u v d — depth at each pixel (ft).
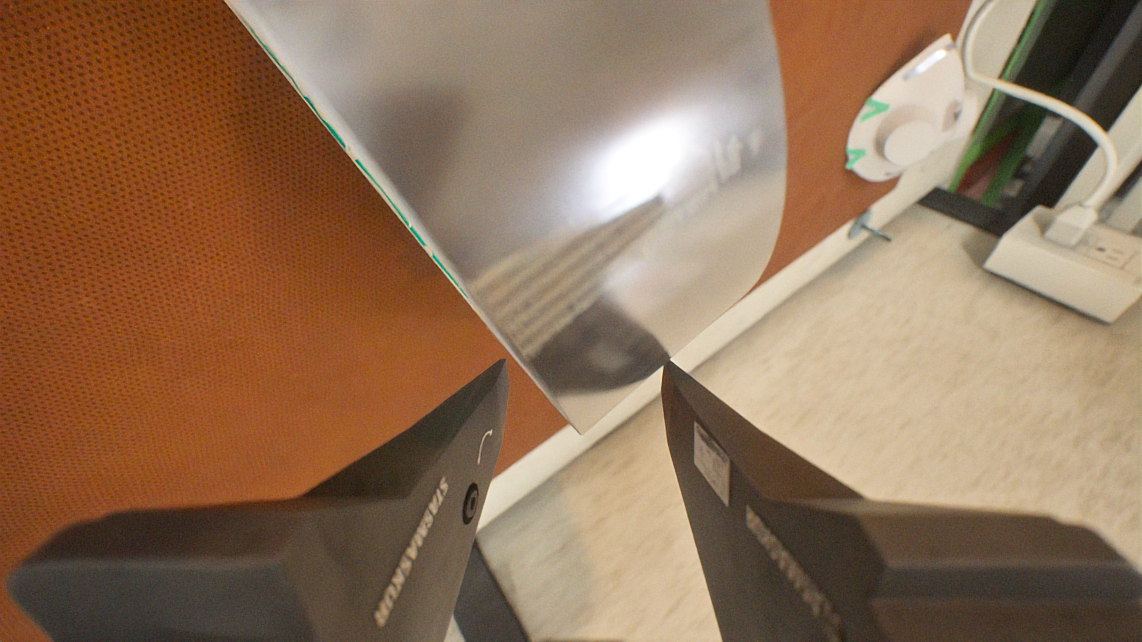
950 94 1.220
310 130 0.557
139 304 0.554
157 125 0.476
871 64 1.193
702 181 0.211
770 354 1.675
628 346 0.248
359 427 0.863
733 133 0.208
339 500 0.213
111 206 0.490
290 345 0.694
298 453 0.814
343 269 0.677
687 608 1.211
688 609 1.209
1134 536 1.178
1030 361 1.520
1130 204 2.113
